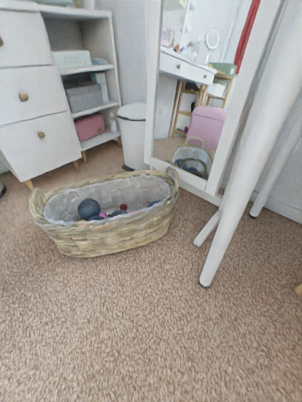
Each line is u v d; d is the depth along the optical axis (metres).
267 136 0.274
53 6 0.802
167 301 0.611
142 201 0.911
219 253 0.491
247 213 0.909
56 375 0.482
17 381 0.477
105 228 0.616
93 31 1.093
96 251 0.719
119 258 0.735
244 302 0.604
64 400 0.450
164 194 0.840
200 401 0.445
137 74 1.087
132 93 1.190
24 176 0.943
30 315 0.586
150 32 0.627
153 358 0.502
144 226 0.685
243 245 0.770
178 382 0.468
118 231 0.660
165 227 0.780
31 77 0.788
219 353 0.508
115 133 1.379
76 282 0.663
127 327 0.557
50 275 0.684
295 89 0.234
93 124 1.290
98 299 0.618
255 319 0.568
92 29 1.091
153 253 0.750
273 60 0.463
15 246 0.784
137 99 1.186
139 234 0.706
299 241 0.780
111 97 1.277
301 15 0.199
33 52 0.760
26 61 0.756
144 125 0.966
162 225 0.750
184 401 0.445
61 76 1.195
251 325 0.556
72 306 0.603
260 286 0.642
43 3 0.813
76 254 0.719
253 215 0.867
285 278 0.662
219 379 0.471
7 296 0.631
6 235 0.829
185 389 0.459
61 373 0.485
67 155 1.062
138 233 0.701
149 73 0.694
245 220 0.875
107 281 0.665
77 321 0.571
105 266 0.709
